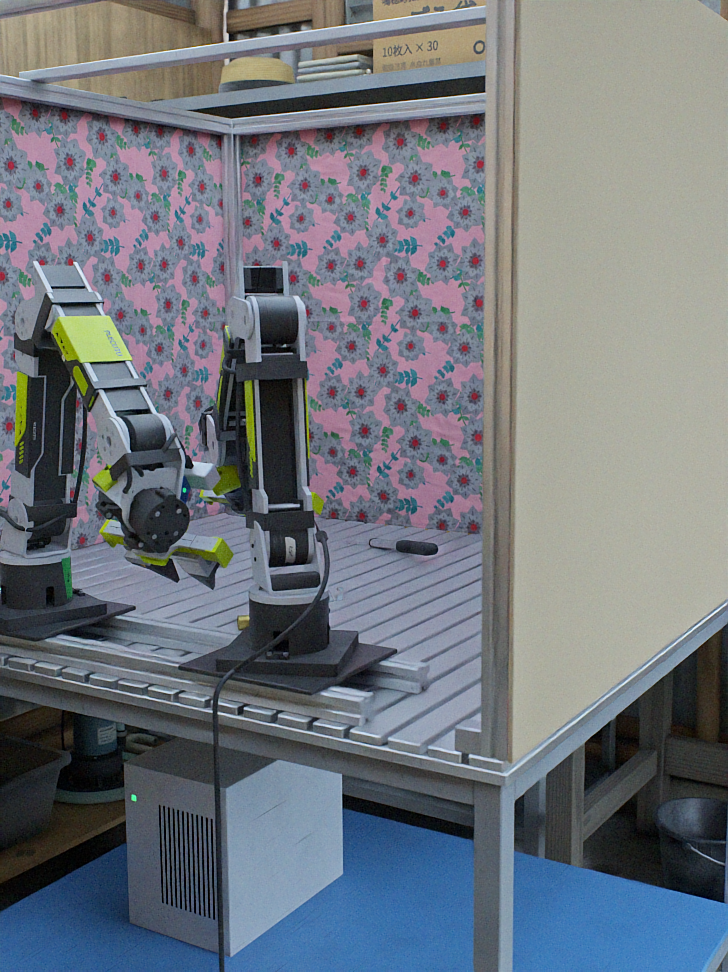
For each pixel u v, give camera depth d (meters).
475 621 1.743
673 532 1.606
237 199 2.565
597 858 2.851
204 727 1.431
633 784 2.805
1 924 2.117
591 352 1.311
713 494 1.755
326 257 2.481
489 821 1.245
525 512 1.193
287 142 2.494
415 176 2.352
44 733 3.226
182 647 1.605
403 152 2.359
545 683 1.268
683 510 1.637
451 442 2.387
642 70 1.382
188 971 1.965
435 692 1.432
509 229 1.138
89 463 2.285
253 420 1.423
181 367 2.490
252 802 2.025
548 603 1.259
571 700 1.335
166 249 2.425
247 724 1.383
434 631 1.692
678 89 1.494
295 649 1.404
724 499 1.808
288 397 1.468
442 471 2.406
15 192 2.087
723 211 1.696
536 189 1.160
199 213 2.503
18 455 1.591
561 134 1.201
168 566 1.570
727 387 1.778
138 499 1.390
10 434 2.116
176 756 2.101
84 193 2.225
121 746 2.950
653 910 2.149
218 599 1.885
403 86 2.855
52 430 1.586
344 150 2.427
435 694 1.424
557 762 1.356
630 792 2.792
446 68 2.604
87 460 2.280
